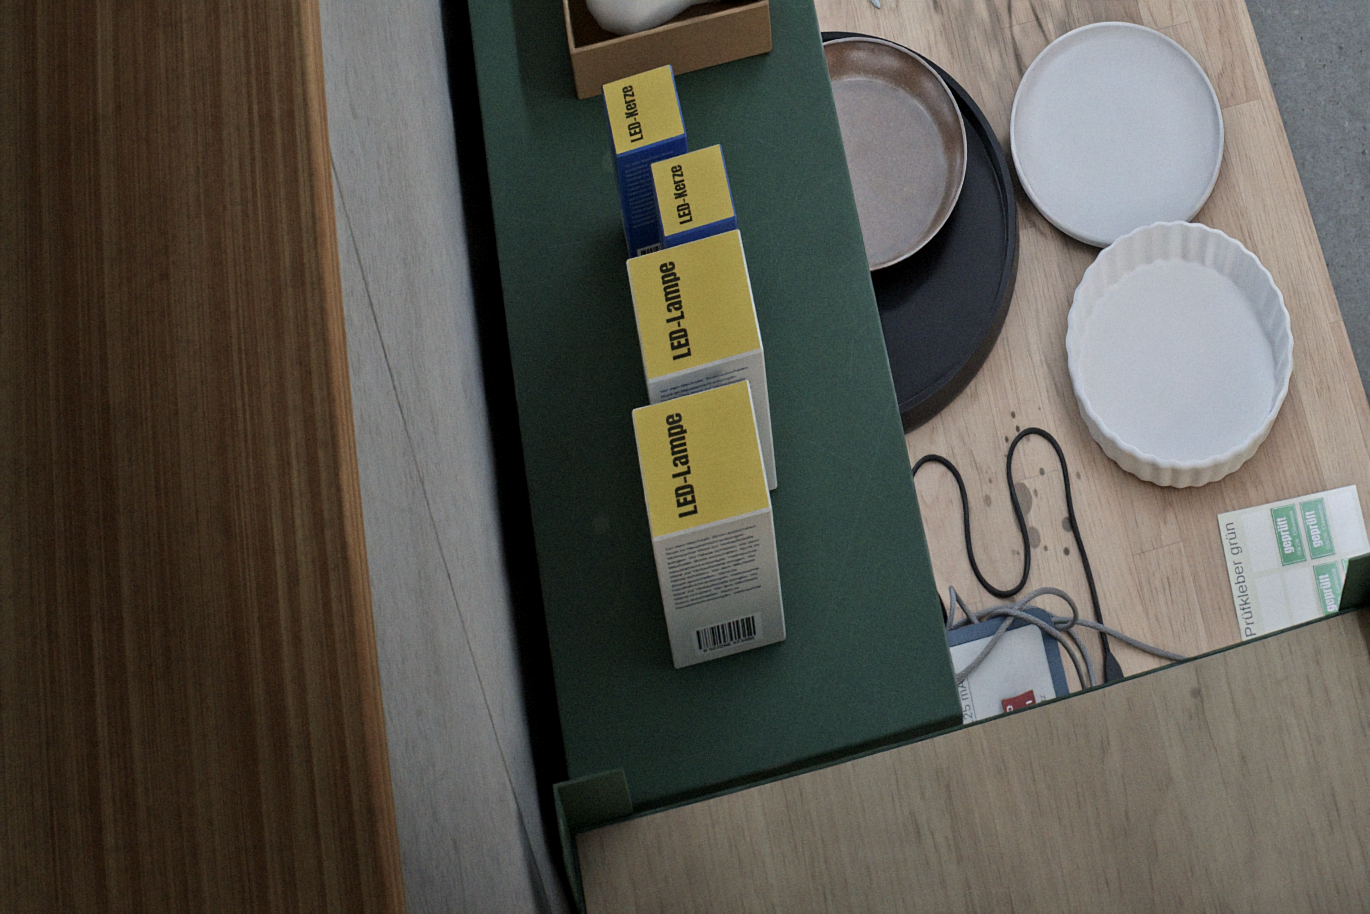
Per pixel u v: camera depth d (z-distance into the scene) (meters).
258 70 0.798
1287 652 1.270
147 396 0.737
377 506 0.825
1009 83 2.345
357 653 0.698
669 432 1.287
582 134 1.520
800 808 1.223
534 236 1.483
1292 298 2.236
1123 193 2.278
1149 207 2.271
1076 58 2.349
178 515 0.717
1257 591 2.092
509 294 1.463
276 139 0.784
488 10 1.565
